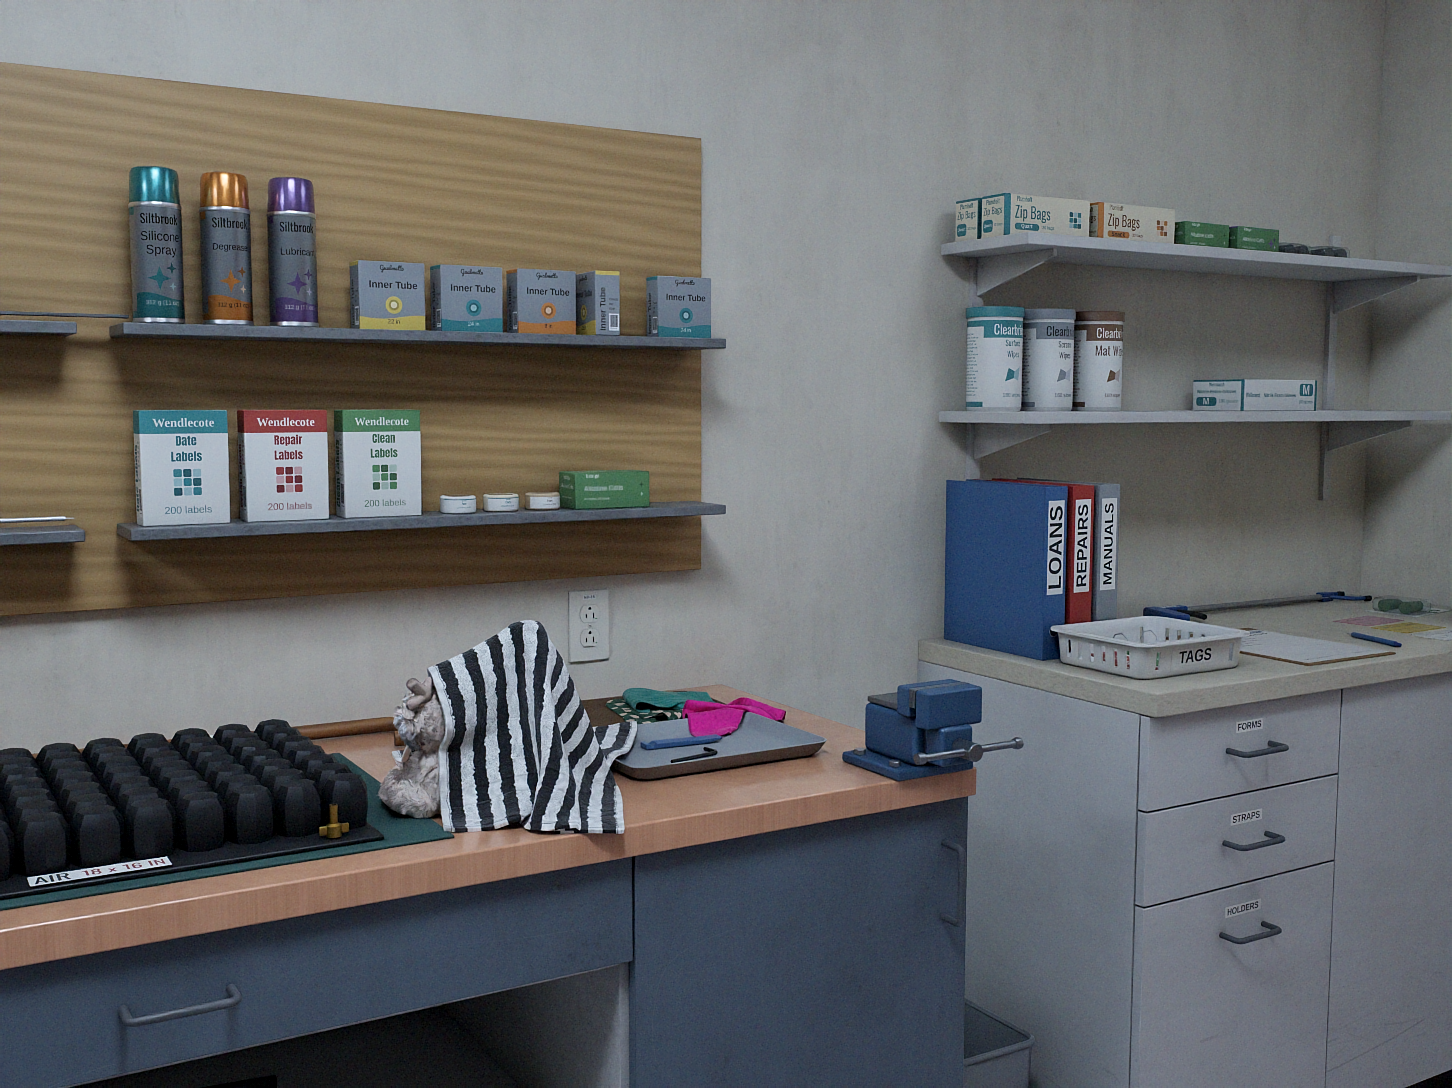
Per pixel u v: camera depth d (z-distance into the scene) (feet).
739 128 7.861
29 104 6.036
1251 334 10.105
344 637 6.967
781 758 6.344
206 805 4.974
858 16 8.199
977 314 8.440
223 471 6.307
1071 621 8.173
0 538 5.841
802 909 5.901
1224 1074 7.762
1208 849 7.548
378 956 4.984
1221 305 9.925
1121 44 9.252
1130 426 9.571
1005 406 8.451
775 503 8.179
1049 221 8.371
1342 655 8.185
